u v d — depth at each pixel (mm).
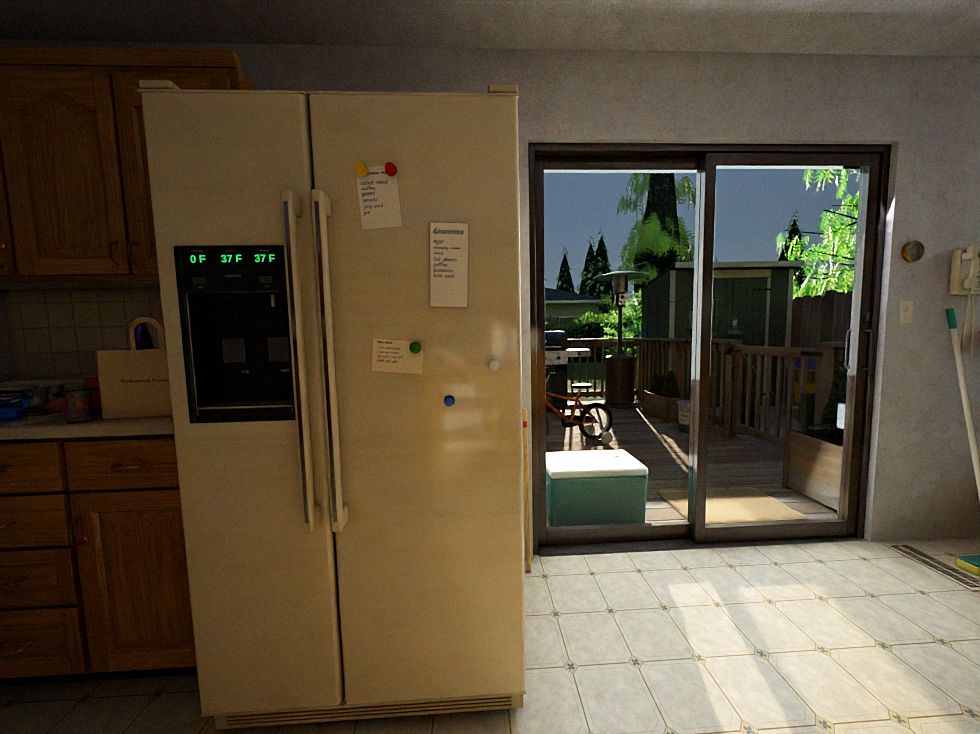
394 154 878
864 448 1879
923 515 1895
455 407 938
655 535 1923
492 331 926
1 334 1562
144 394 1097
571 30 1512
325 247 837
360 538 954
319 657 976
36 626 1093
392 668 990
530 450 1759
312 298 897
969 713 1049
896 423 1844
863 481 1894
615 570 1707
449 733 1025
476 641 995
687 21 1479
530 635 1351
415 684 997
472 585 981
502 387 940
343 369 915
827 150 1739
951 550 1806
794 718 1045
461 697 1007
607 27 1500
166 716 1087
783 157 1743
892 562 1724
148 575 1091
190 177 859
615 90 1638
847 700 1092
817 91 1684
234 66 1271
